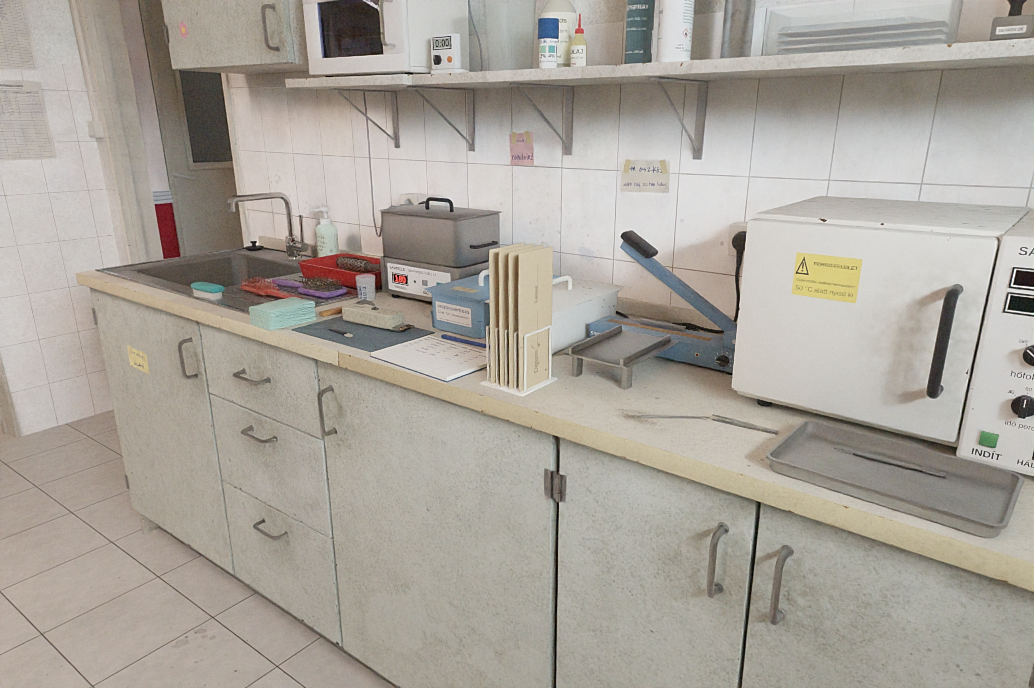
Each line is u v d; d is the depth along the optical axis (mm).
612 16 1501
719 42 1380
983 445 904
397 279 1749
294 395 1562
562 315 1353
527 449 1165
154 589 2088
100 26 2891
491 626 1336
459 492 1299
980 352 882
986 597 791
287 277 2003
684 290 1293
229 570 1986
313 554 1681
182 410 1922
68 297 3118
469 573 1338
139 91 3187
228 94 2402
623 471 1054
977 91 1155
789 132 1341
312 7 1693
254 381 1593
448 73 1477
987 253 852
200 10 1987
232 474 1835
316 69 1739
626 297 1647
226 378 1731
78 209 3085
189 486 2013
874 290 939
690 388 1193
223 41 1958
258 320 1536
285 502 1703
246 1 1855
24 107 2872
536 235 1764
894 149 1244
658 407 1115
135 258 3167
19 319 2992
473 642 1382
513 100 1707
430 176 1937
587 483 1104
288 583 1792
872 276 936
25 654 1851
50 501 2567
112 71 2952
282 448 1650
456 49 1527
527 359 1165
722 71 1134
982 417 897
